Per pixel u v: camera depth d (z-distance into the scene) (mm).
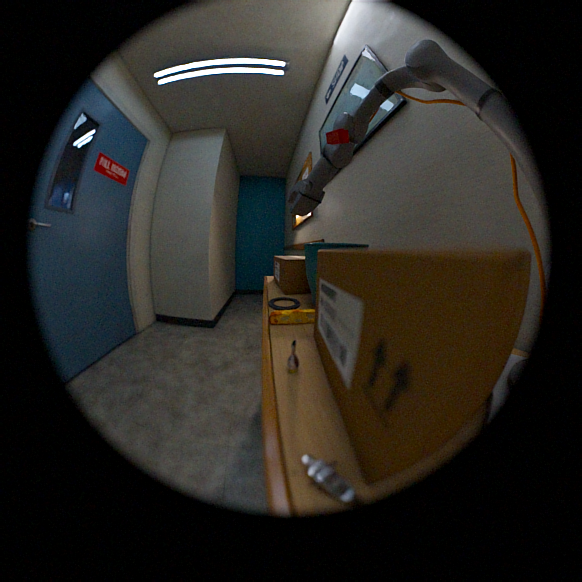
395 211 326
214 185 1295
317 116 857
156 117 810
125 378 365
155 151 988
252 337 1201
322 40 391
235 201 2334
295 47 466
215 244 1464
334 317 123
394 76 113
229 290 2060
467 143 106
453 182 159
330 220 750
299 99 976
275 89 863
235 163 2032
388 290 56
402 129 248
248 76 705
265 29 315
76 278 328
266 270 2619
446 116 124
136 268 942
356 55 286
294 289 444
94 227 485
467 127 93
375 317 63
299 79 757
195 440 238
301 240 1386
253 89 846
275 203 2657
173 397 420
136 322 849
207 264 1279
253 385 653
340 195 633
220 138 1289
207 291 1275
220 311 1547
